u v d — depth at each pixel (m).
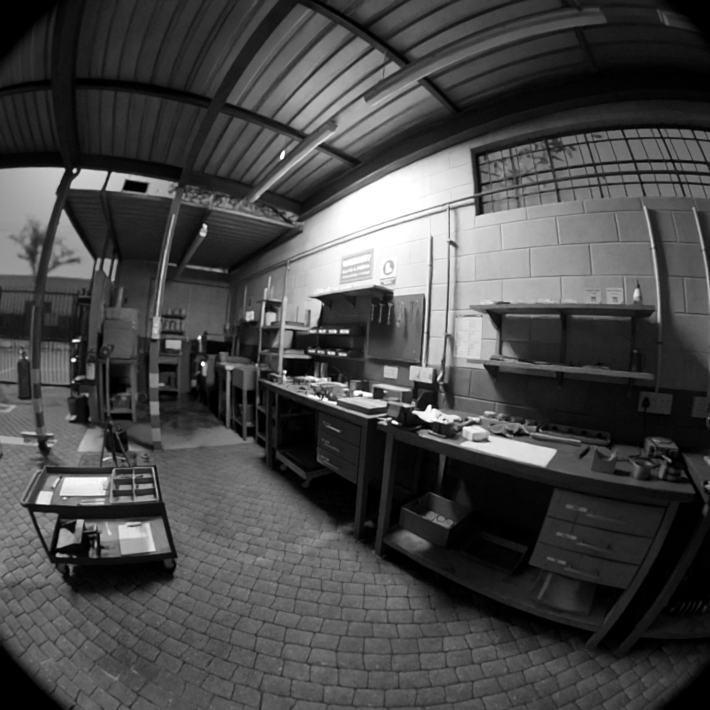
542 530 0.864
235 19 0.835
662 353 0.960
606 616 0.540
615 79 0.776
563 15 0.363
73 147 1.312
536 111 1.322
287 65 1.409
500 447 1.129
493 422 1.570
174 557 1.027
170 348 5.056
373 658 0.739
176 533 1.375
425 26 0.999
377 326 2.520
